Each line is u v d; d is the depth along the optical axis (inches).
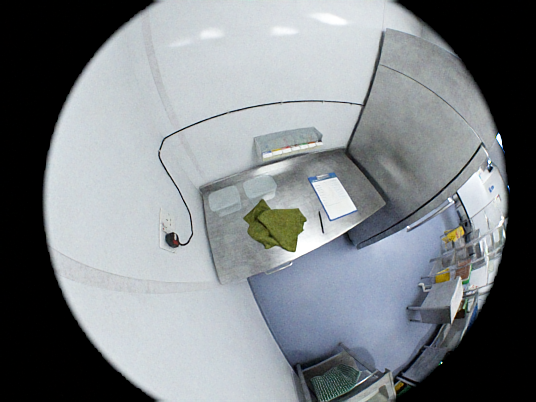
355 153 37.57
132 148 8.68
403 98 14.12
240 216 28.47
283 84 18.30
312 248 24.86
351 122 31.88
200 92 14.23
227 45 9.23
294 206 29.83
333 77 18.56
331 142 36.90
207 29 5.50
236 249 24.68
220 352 8.74
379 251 54.37
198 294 13.93
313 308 43.03
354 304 41.82
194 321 9.51
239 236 26.12
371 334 30.48
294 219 26.94
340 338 32.99
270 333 33.70
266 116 23.25
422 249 50.20
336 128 32.40
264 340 24.90
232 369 7.18
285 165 35.93
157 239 10.99
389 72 12.79
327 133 33.08
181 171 23.58
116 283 3.26
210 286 18.43
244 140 26.14
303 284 49.12
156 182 13.71
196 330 8.64
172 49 5.75
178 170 22.14
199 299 13.43
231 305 21.98
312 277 50.60
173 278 10.81
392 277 45.57
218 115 18.96
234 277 21.75
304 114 25.65
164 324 5.41
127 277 4.66
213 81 13.67
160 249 10.87
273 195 31.34
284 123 26.17
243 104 19.38
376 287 44.51
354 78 18.99
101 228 3.65
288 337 35.85
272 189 32.24
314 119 27.66
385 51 9.10
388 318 33.16
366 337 30.20
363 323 35.34
